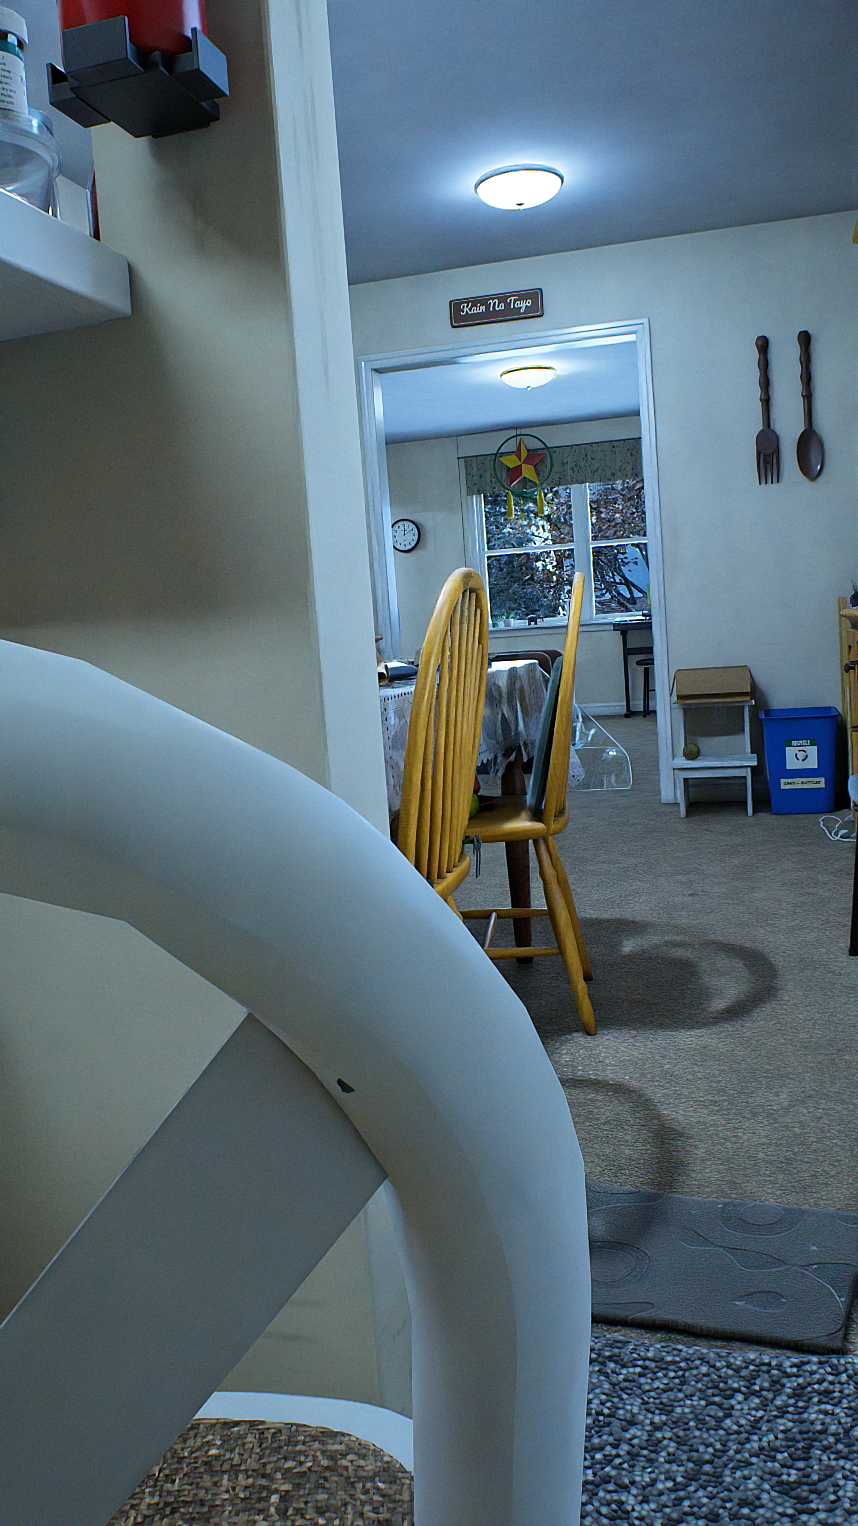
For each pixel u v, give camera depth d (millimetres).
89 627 798
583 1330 198
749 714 5157
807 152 4118
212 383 752
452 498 10143
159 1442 186
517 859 2939
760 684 5128
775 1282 1487
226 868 157
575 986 2447
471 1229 182
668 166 4179
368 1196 185
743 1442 1201
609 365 7578
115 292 739
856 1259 1516
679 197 4511
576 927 2780
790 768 4750
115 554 786
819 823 4547
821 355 4890
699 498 5098
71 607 800
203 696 782
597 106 3633
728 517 5076
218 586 769
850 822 4519
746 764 4774
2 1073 865
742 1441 1202
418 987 169
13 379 791
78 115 697
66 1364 183
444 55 3229
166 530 774
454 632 1883
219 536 764
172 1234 183
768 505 5025
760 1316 1411
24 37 869
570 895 2766
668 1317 1420
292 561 753
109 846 152
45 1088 857
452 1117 173
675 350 5045
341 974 164
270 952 161
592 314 5119
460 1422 198
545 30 3123
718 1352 1348
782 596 5057
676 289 5012
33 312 730
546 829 2413
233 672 774
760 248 4899
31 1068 858
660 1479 1158
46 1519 186
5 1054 862
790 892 3513
